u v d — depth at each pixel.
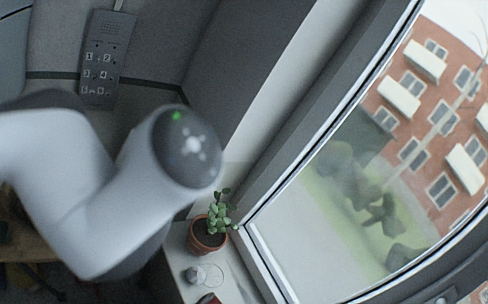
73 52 0.364
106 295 0.948
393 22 0.241
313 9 0.256
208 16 0.487
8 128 0.067
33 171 0.090
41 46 0.287
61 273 0.854
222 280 0.516
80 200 0.110
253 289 0.536
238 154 0.480
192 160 0.141
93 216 0.112
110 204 0.117
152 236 0.151
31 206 0.092
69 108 0.118
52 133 0.101
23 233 0.373
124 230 0.122
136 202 0.124
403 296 0.244
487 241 0.128
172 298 0.788
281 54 0.313
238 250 0.609
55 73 0.369
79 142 0.120
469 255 0.157
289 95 0.402
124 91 0.546
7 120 0.066
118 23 0.368
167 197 0.132
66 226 0.102
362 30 0.298
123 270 0.129
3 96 0.207
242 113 0.395
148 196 0.126
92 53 0.387
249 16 0.368
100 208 0.114
